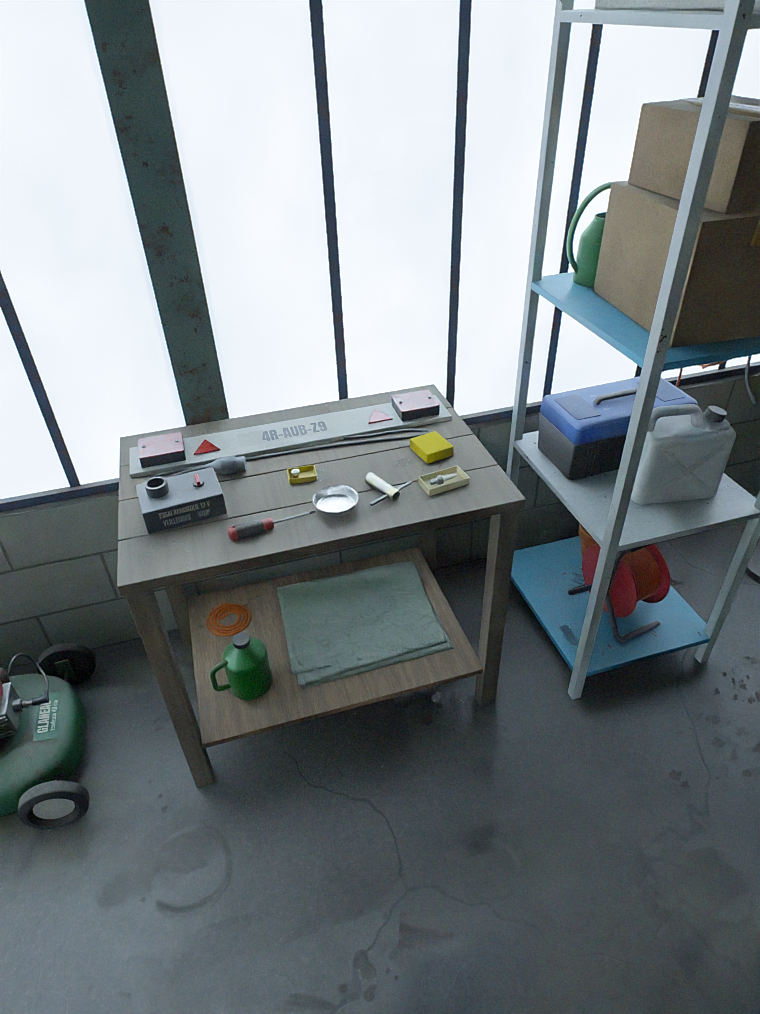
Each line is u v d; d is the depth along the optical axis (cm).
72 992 149.6
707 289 137.7
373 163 167.9
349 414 186.9
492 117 169.6
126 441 181.8
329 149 162.4
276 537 147.8
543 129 158.7
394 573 221.4
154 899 164.5
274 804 182.9
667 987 147.0
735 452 264.8
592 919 158.1
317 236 174.3
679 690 208.2
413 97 161.8
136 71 139.9
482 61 161.5
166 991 149.2
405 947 154.6
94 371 178.1
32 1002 148.3
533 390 223.8
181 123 151.2
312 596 216.3
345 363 197.1
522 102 169.6
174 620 231.7
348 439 179.2
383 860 170.2
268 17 144.5
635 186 151.3
